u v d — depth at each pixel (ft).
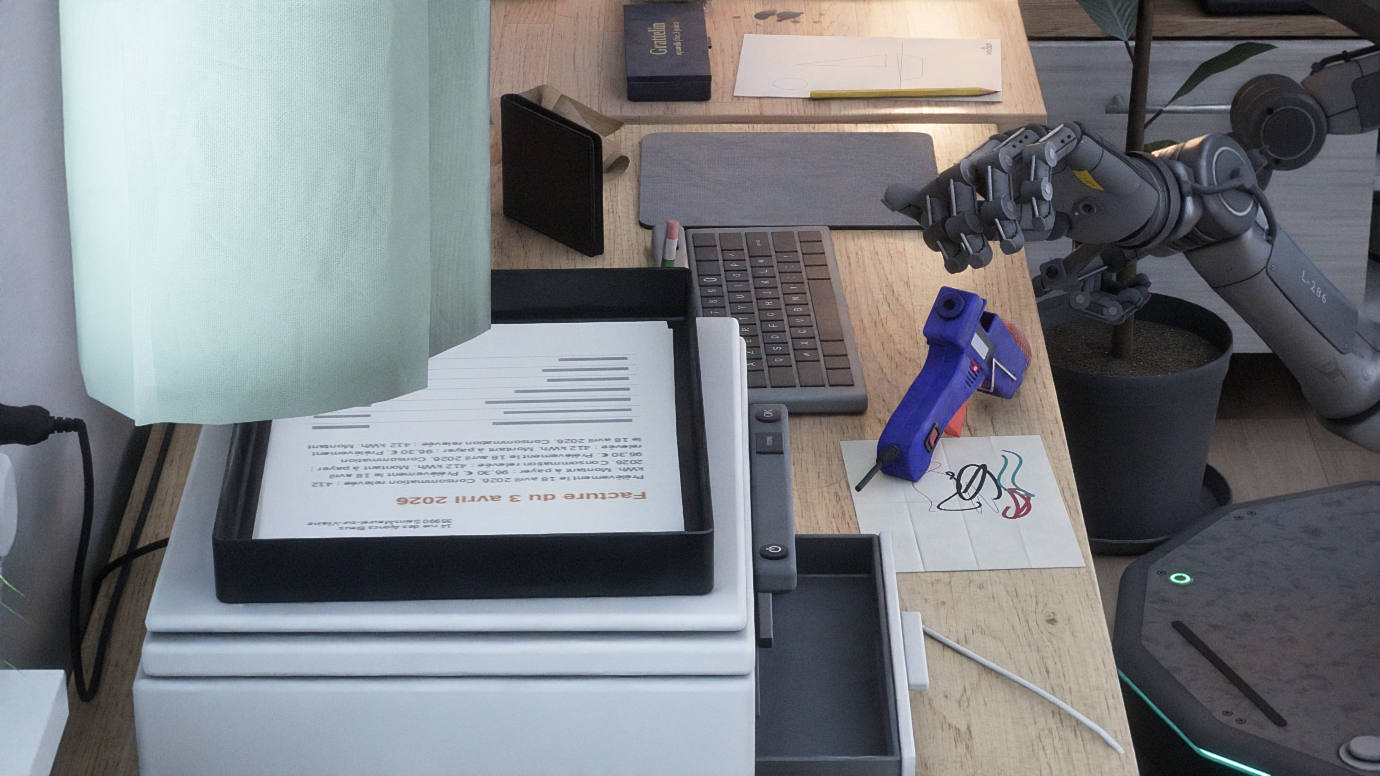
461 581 5.601
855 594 6.587
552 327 6.529
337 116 4.954
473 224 5.272
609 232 8.332
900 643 6.229
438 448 6.064
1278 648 9.762
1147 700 9.658
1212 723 9.398
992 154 7.397
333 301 5.047
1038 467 7.175
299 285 5.015
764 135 8.876
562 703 5.617
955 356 7.149
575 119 8.664
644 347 6.446
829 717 6.175
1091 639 6.525
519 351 6.432
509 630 5.581
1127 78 12.375
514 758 5.660
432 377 6.330
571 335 6.496
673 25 9.464
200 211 4.938
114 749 6.179
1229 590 10.071
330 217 5.003
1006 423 7.371
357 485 5.936
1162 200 7.775
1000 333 7.257
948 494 7.065
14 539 6.146
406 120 5.021
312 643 5.586
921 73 9.320
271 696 5.614
